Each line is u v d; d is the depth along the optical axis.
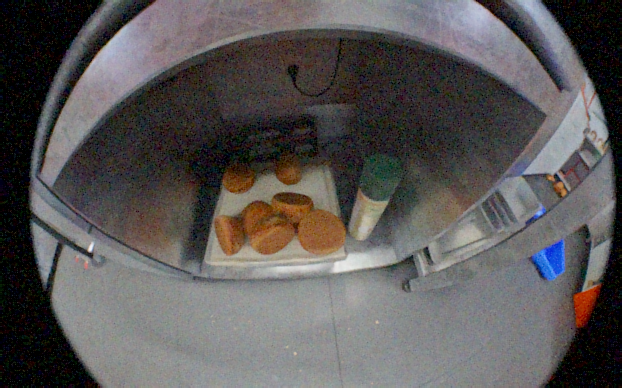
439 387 0.206
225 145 0.570
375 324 0.386
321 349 0.347
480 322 0.312
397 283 0.458
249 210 0.355
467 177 0.153
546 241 0.066
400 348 0.328
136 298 0.346
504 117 0.084
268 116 0.571
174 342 0.290
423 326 0.359
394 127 0.321
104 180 0.110
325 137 0.676
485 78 0.089
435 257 0.318
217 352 0.309
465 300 0.380
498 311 0.311
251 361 0.309
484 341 0.260
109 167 0.119
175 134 0.292
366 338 0.361
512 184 0.380
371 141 0.473
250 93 0.497
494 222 0.366
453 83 0.136
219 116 0.510
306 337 0.370
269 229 0.280
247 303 0.426
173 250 0.267
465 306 0.367
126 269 0.412
